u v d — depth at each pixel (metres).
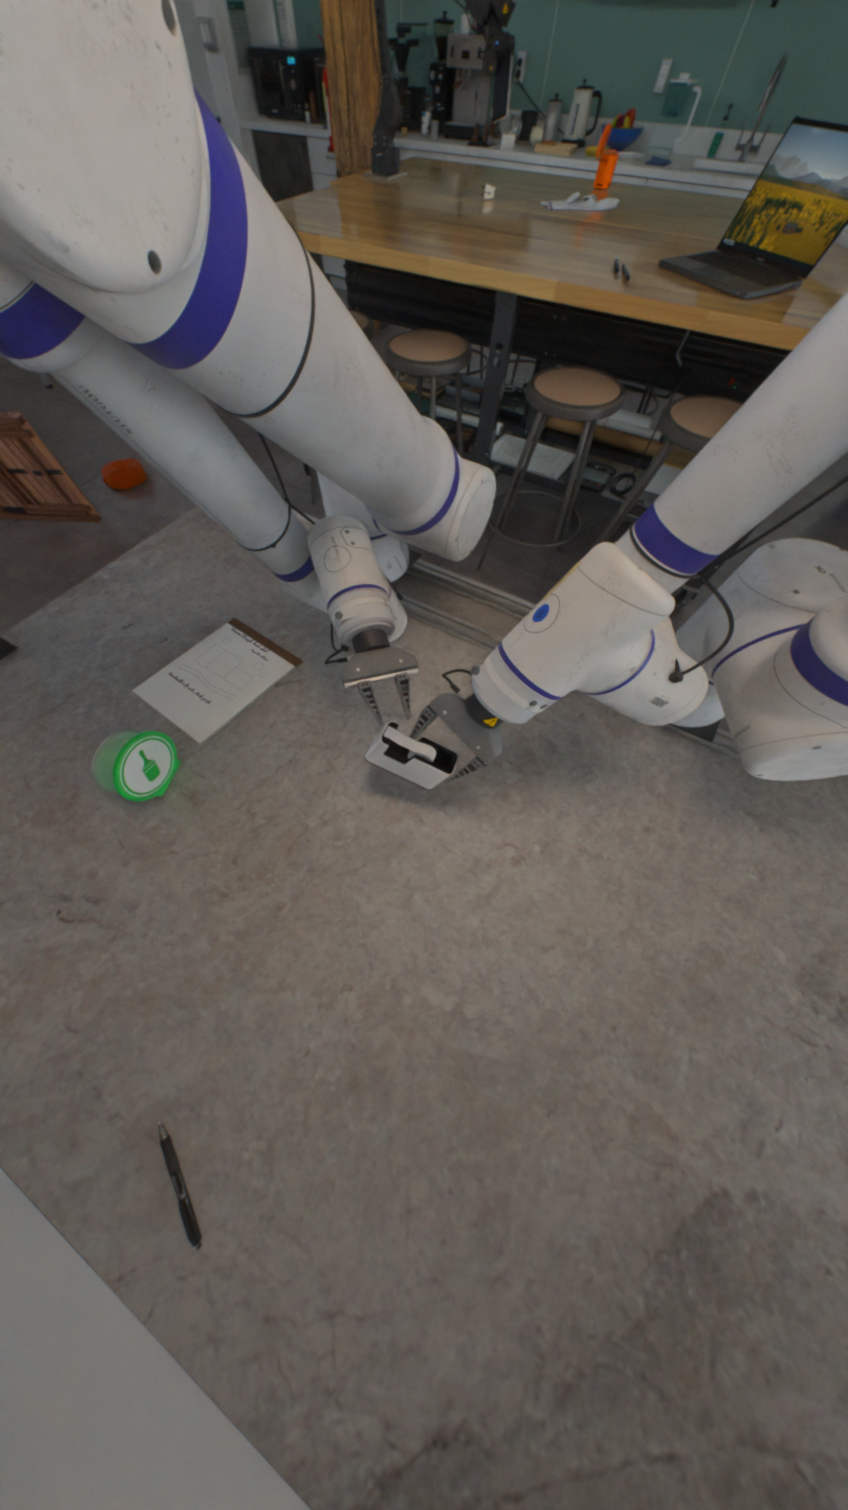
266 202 0.238
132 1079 0.505
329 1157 0.473
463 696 0.490
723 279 1.137
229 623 0.853
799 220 1.115
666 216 1.506
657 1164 0.472
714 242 1.356
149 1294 0.423
